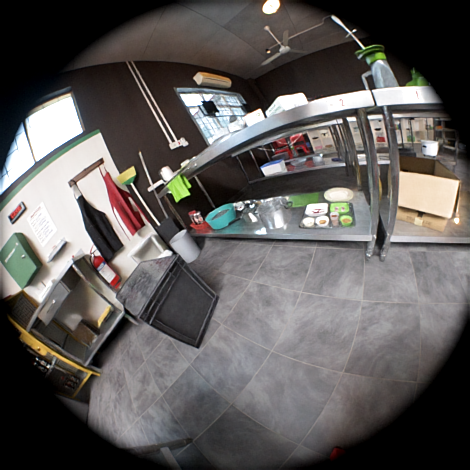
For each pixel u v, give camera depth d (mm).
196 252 1472
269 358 438
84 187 766
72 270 646
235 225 1185
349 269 581
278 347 468
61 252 577
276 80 2580
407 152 541
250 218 1068
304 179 1905
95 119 602
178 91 1398
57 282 366
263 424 162
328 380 235
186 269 715
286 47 751
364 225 508
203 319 715
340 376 221
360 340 289
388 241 387
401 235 320
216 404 284
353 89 1454
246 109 2449
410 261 324
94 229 847
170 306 561
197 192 1923
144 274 709
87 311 731
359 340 292
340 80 1469
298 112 310
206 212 2053
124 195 1172
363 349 251
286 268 835
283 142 3342
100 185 923
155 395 323
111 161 968
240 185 2583
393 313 259
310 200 937
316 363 324
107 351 677
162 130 1378
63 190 552
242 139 506
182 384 401
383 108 124
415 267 282
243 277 949
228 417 216
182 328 571
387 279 384
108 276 931
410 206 265
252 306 727
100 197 946
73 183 636
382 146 1239
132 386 359
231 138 526
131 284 692
